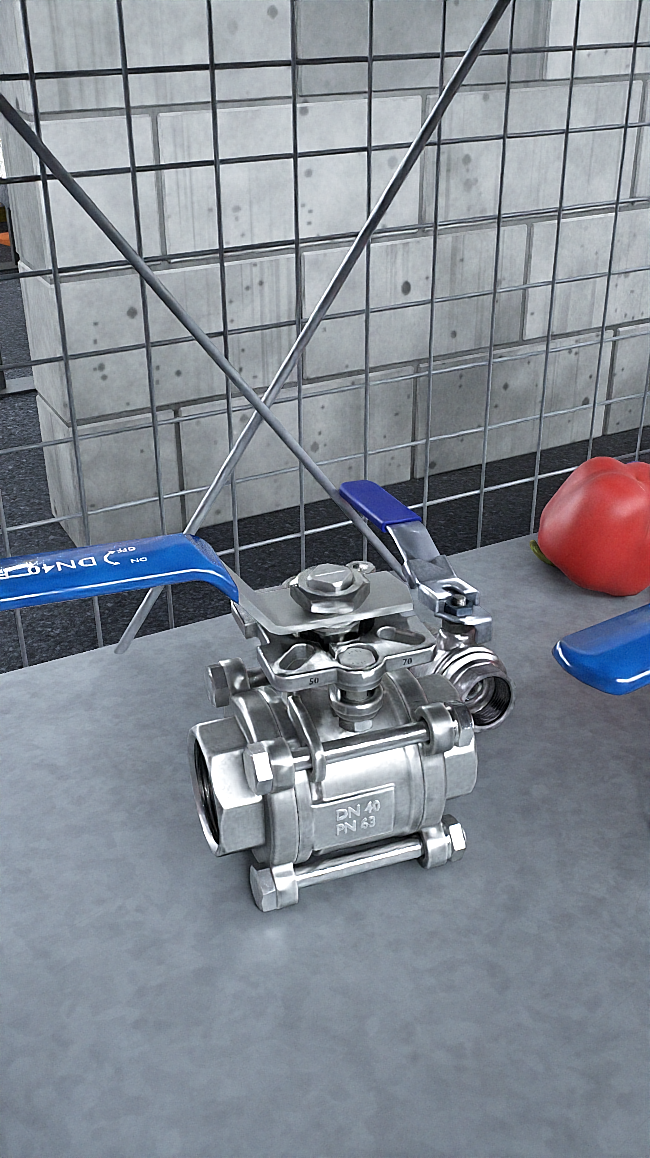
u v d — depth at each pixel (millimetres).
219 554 772
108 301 1893
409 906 469
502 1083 396
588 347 2428
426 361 2254
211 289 1970
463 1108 387
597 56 2132
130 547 415
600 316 2407
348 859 472
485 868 488
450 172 2091
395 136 2009
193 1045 410
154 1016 421
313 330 607
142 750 560
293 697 454
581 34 2096
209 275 1957
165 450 2061
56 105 1725
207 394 2053
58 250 1819
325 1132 380
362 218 2047
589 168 2232
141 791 533
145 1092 393
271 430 2148
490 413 2380
